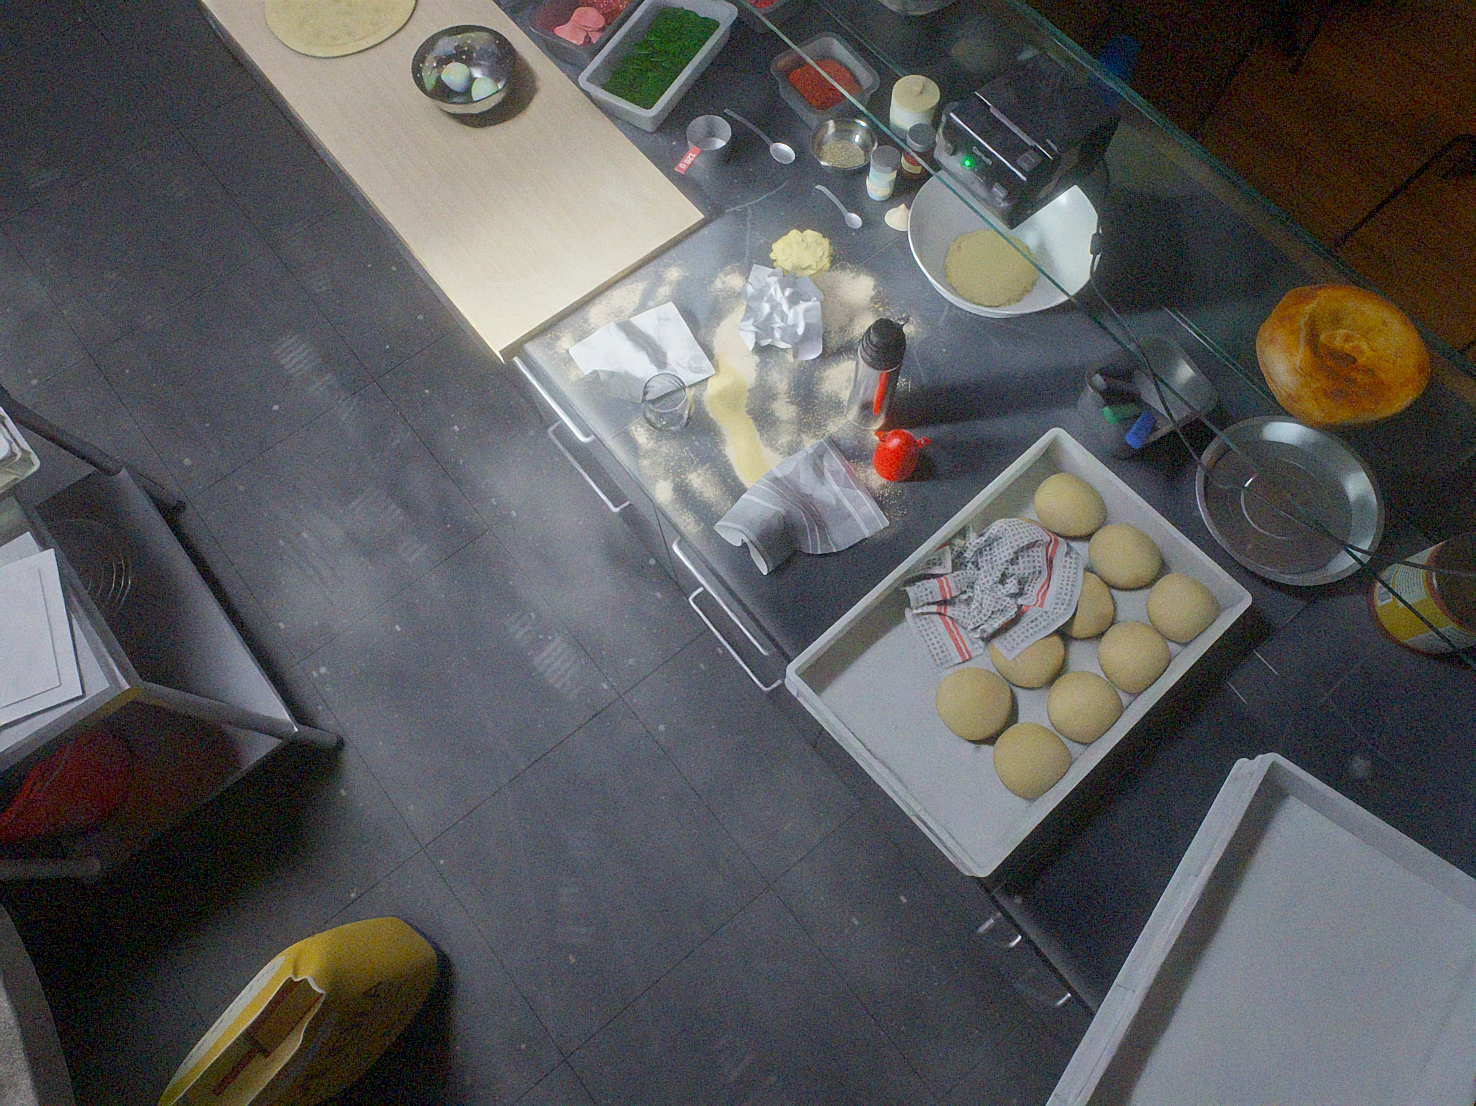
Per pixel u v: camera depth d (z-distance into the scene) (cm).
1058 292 156.8
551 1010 208.3
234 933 213.8
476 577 242.1
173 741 201.7
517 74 176.8
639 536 225.7
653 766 226.1
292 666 234.4
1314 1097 120.7
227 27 180.7
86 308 269.4
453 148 171.0
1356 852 130.7
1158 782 135.1
